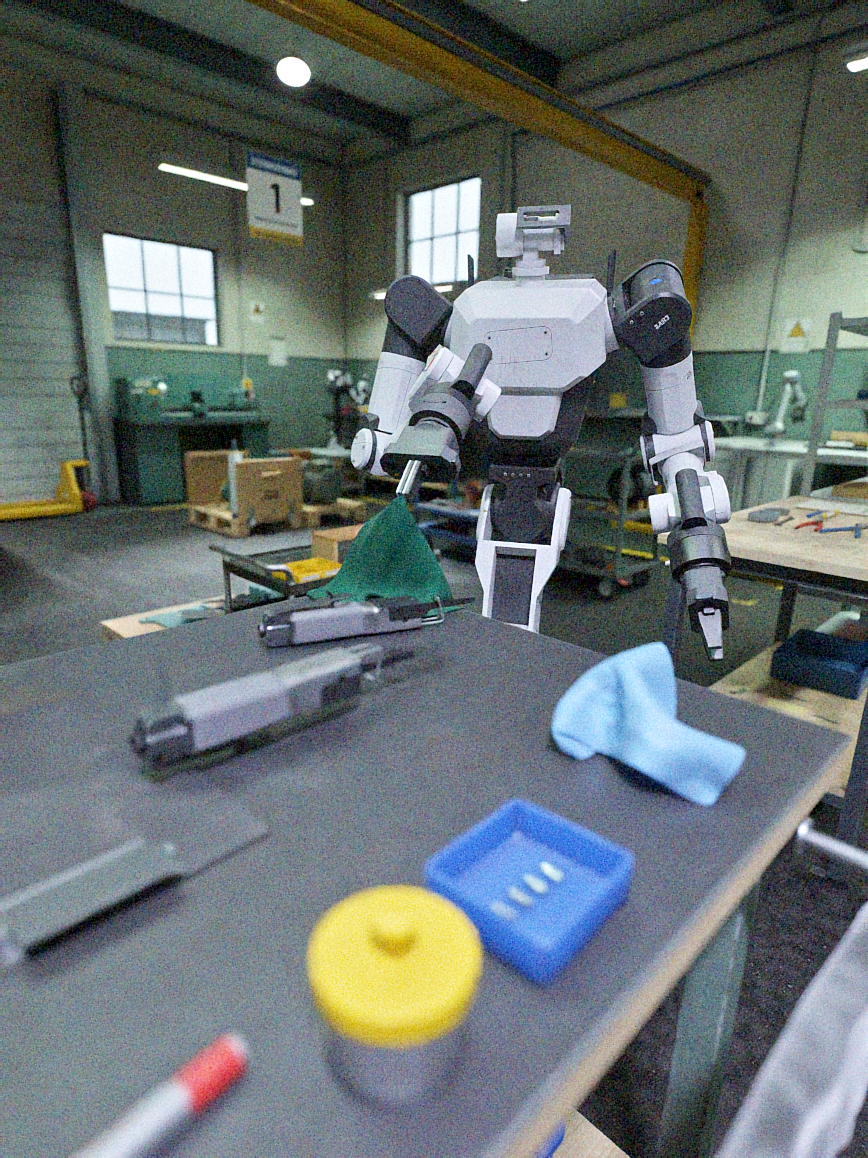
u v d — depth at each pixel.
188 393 7.148
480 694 0.702
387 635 0.863
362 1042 0.289
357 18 2.819
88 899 0.389
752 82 4.809
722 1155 0.328
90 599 3.702
